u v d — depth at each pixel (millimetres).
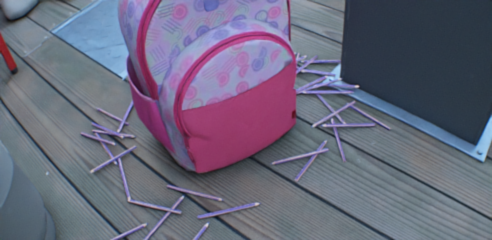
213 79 638
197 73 618
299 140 859
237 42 621
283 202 757
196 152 732
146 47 595
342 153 816
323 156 824
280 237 706
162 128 732
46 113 996
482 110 719
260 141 807
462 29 648
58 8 1420
